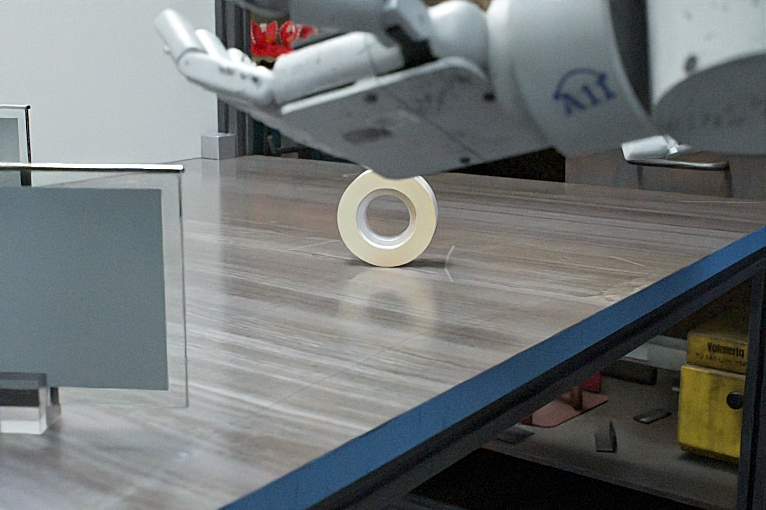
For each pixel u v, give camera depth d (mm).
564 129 366
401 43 373
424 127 413
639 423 1811
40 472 497
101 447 527
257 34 2250
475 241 1036
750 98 333
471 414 661
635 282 872
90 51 1478
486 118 404
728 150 370
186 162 1623
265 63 2100
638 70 404
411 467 615
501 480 2221
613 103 352
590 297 823
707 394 1598
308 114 405
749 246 1087
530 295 828
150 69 1572
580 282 871
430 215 911
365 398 598
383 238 932
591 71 348
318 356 673
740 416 1573
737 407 1544
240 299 812
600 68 346
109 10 1497
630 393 1959
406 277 886
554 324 748
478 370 647
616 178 1497
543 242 1032
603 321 792
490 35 375
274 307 790
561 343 734
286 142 1881
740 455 1310
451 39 368
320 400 594
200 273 897
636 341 882
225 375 636
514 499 2132
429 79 375
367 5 355
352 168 1563
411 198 910
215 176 1474
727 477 1595
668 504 2112
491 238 1051
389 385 619
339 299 814
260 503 484
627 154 766
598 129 363
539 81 357
